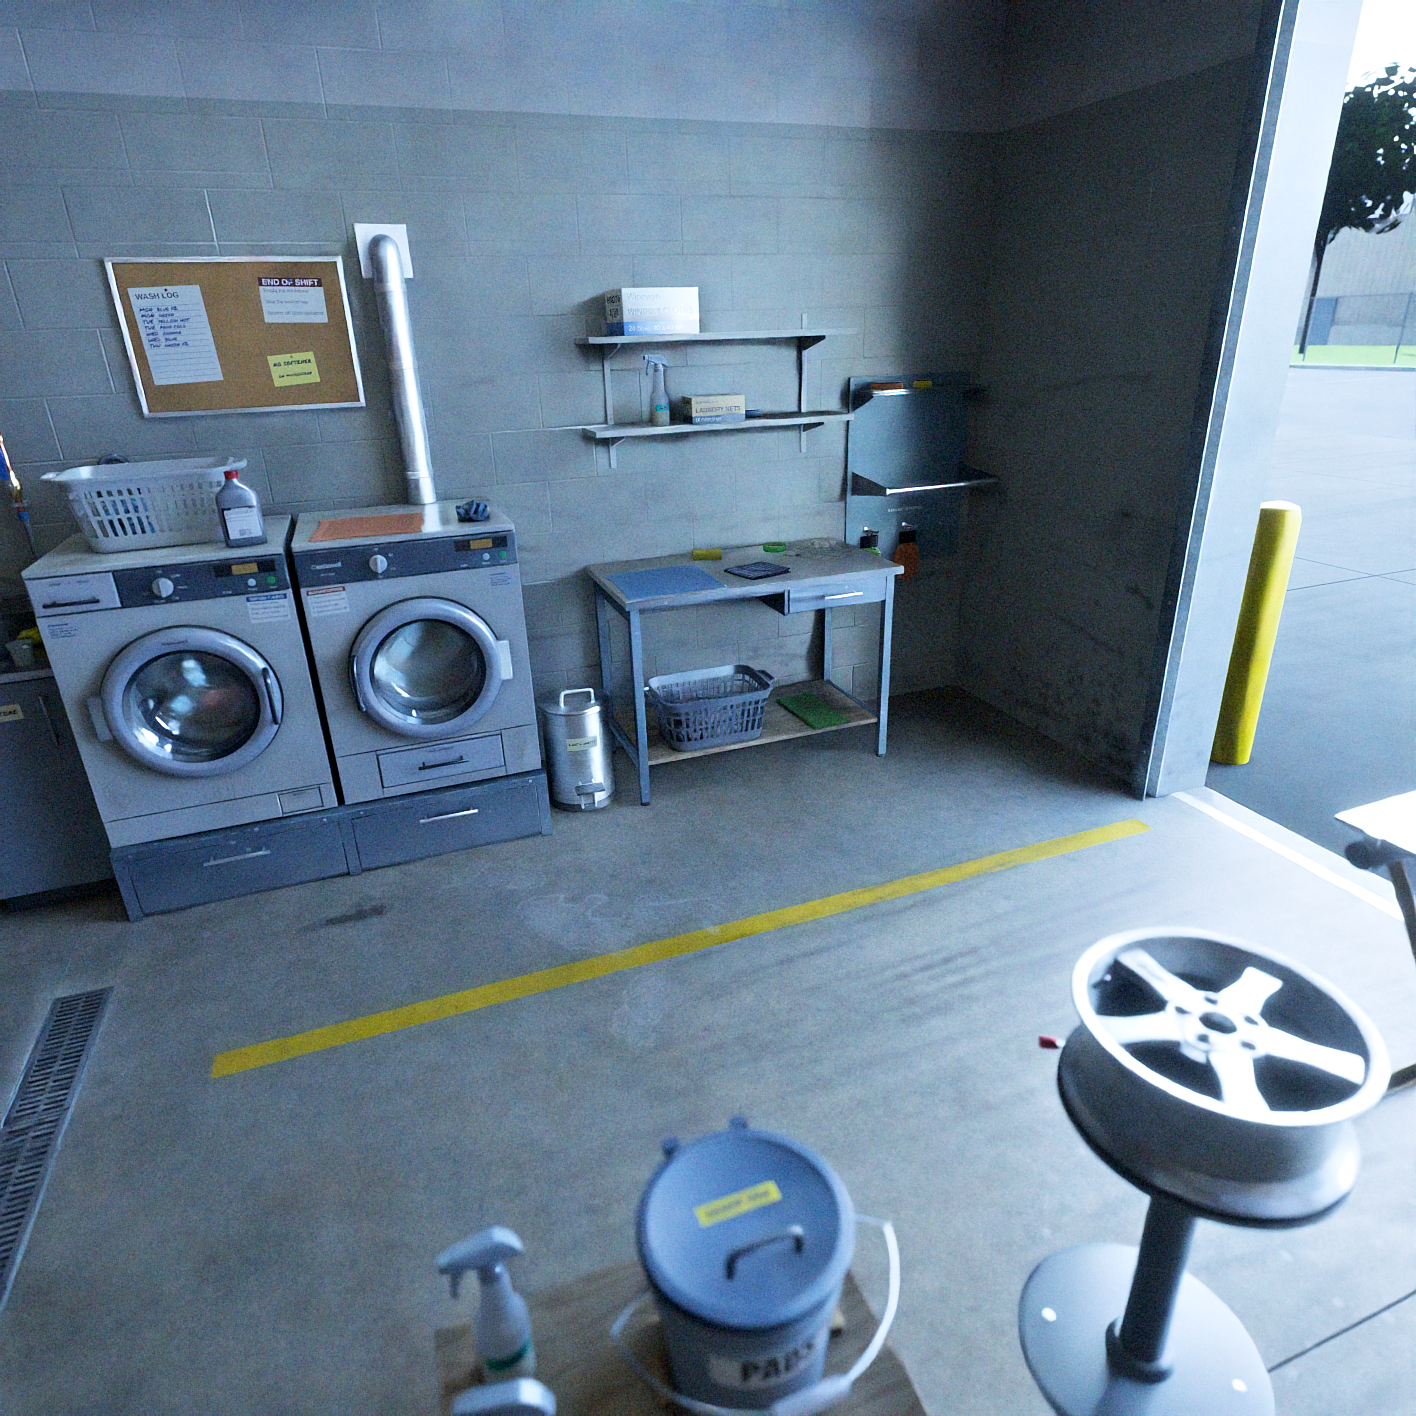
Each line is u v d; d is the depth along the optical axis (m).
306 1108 2.260
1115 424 3.462
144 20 2.734
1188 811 3.468
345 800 3.129
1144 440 3.346
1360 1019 1.344
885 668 3.823
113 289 2.917
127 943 2.908
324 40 2.902
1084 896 2.982
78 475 2.875
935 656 4.639
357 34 2.926
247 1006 2.614
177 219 2.928
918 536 4.327
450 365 3.364
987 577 4.344
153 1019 2.576
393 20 2.945
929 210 3.803
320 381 3.217
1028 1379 1.632
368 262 3.149
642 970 2.707
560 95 3.185
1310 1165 1.259
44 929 2.991
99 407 3.030
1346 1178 1.283
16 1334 1.763
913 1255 1.855
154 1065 2.411
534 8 3.069
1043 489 3.887
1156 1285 1.554
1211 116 2.893
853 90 3.527
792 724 3.889
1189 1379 1.617
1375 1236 1.862
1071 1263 1.823
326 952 2.833
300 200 3.026
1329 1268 1.803
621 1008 2.558
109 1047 2.478
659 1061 2.368
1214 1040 1.341
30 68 2.682
